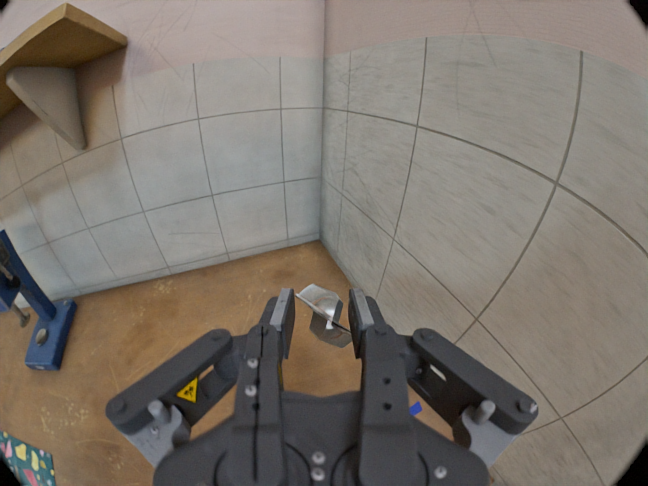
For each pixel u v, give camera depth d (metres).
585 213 0.073
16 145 0.119
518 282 0.133
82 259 0.316
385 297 0.337
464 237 0.183
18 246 0.191
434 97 0.170
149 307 0.361
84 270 0.328
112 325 0.305
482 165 0.148
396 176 0.256
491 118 0.126
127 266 0.383
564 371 0.081
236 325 0.355
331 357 0.315
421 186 0.222
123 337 0.292
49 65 0.078
